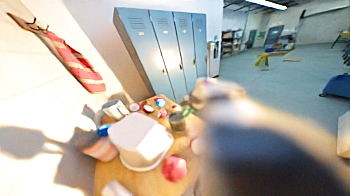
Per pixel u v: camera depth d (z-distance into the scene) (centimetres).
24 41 52.7
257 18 763.1
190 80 174.4
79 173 35.7
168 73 140.5
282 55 468.6
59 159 32.4
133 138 36.2
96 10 104.7
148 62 117.1
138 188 34.1
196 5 168.0
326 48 478.2
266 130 5.0
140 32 99.5
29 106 34.1
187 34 132.1
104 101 118.7
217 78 293.9
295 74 242.2
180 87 166.9
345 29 564.6
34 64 48.9
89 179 37.9
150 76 126.1
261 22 818.7
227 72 336.3
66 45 75.5
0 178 20.0
